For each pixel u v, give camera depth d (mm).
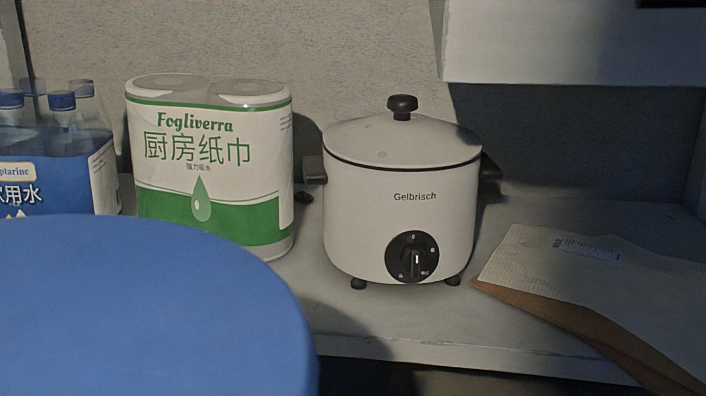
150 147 877
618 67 547
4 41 1118
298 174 1227
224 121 845
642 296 833
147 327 303
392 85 1149
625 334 759
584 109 1128
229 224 895
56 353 287
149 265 356
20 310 317
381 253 825
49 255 366
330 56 1144
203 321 308
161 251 370
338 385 986
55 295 329
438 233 821
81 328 303
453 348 755
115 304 321
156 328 303
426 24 1108
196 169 878
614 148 1146
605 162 1156
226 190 878
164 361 281
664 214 1092
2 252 369
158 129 865
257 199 879
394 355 767
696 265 935
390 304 824
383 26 1117
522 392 982
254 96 838
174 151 873
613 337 754
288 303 321
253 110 836
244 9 1134
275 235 909
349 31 1126
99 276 345
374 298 836
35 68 1214
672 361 722
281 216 907
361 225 822
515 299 826
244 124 841
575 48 545
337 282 871
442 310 814
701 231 1036
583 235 1000
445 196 806
